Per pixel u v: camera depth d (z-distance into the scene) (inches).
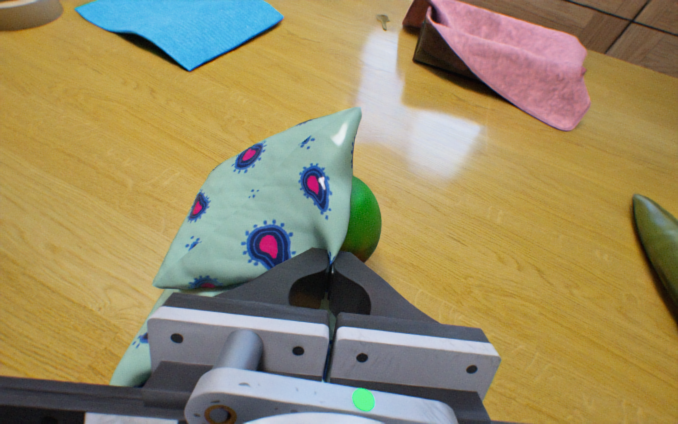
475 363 2.93
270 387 2.15
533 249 10.27
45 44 13.39
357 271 4.97
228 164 6.80
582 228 11.11
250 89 13.39
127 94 12.18
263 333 2.73
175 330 2.70
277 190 5.81
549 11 26.59
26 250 8.11
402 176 11.48
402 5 21.02
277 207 5.78
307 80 14.34
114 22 14.95
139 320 7.48
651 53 25.47
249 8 16.17
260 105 12.84
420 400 2.37
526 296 9.21
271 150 6.12
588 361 8.30
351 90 14.32
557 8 26.21
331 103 13.54
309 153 5.61
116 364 6.89
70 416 2.51
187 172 10.30
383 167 11.63
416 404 2.32
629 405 7.78
